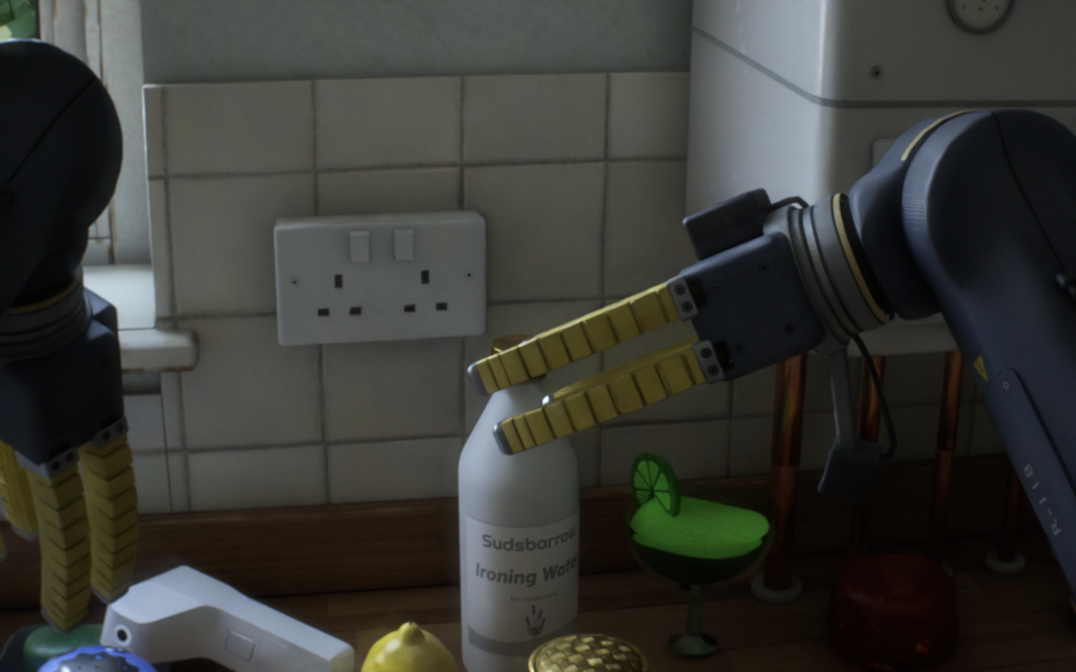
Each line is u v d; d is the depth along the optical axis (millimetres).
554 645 862
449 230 1080
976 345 660
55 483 668
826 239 688
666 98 1123
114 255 1231
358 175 1087
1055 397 630
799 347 681
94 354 663
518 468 1002
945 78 864
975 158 657
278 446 1134
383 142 1084
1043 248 647
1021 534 1298
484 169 1107
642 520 1100
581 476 1200
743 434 1222
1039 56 873
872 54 849
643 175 1137
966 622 1156
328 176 1082
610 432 1194
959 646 1123
